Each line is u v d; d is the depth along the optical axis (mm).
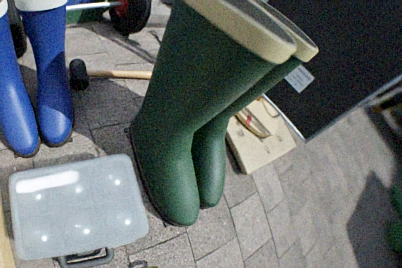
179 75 190
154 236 359
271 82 170
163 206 340
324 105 223
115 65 570
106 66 564
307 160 433
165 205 334
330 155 445
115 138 454
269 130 414
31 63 572
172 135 279
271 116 440
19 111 376
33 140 393
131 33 612
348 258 245
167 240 355
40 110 398
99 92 515
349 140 498
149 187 377
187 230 361
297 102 283
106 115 482
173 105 230
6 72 341
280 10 207
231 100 168
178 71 188
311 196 370
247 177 410
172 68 196
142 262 337
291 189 387
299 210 355
